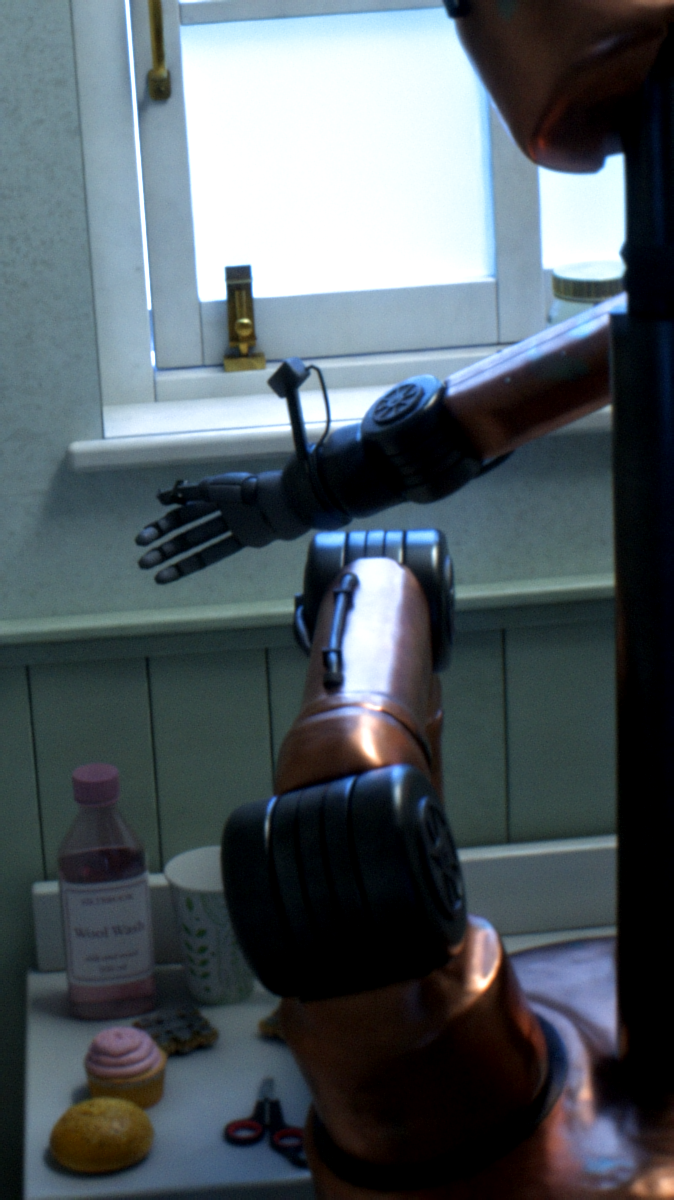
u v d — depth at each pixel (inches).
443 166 87.66
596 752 86.81
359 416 84.79
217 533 80.47
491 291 88.03
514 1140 57.68
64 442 85.04
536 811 87.36
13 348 84.32
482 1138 57.70
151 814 87.57
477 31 54.80
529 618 85.43
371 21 86.53
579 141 54.40
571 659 86.02
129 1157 75.31
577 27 52.54
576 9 52.70
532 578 85.93
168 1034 81.88
